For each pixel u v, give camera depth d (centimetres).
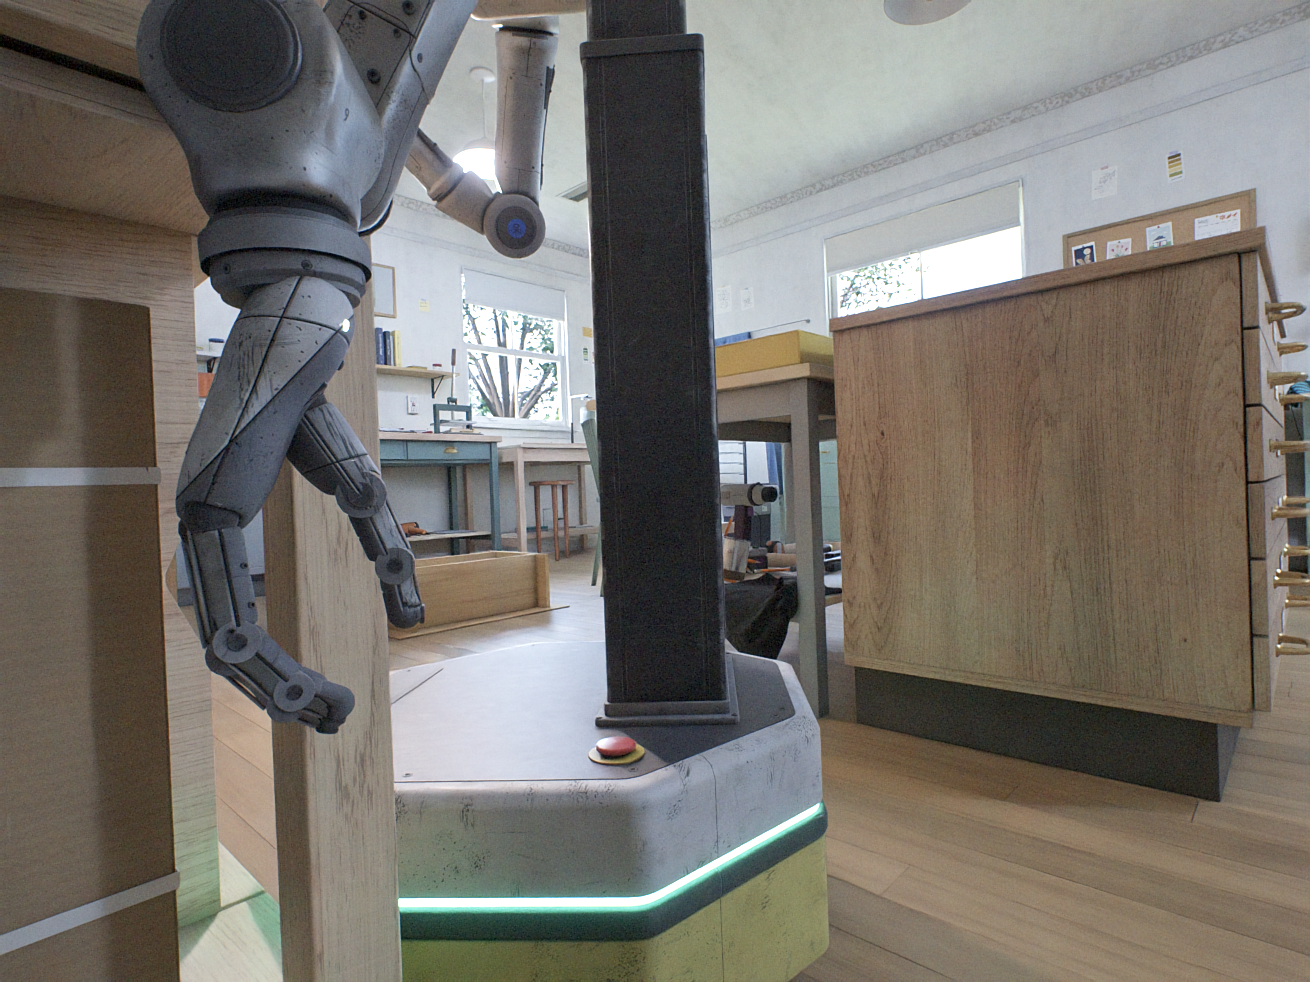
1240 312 95.9
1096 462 107.6
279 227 27.6
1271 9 310.6
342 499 32.4
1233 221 328.5
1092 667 108.9
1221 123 331.3
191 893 56.0
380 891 44.2
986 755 120.6
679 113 66.2
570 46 317.6
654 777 54.4
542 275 558.4
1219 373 97.2
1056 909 77.3
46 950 38.3
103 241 52.8
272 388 27.6
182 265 56.4
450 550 493.7
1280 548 130.6
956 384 121.6
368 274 32.6
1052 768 114.4
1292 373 105.1
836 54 331.2
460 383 502.4
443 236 495.1
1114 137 360.5
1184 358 99.8
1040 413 112.7
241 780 122.2
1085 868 85.1
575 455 490.0
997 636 118.3
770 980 60.9
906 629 129.2
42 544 38.5
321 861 41.7
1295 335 316.2
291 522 41.1
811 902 64.9
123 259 53.6
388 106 35.2
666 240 66.4
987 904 78.7
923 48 329.2
